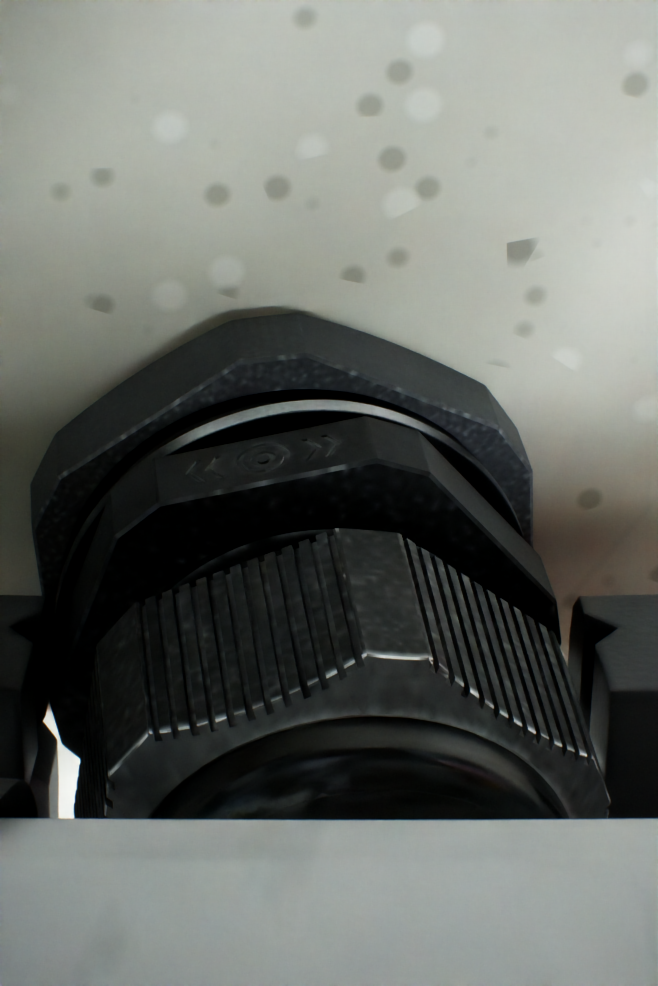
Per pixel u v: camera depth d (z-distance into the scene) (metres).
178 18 0.126
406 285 0.137
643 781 0.123
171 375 0.134
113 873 0.082
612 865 0.083
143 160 0.130
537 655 0.122
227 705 0.112
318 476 0.125
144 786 0.112
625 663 0.124
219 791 0.109
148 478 0.128
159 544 0.126
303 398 0.133
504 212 0.135
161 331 0.137
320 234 0.134
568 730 0.117
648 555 0.150
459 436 0.135
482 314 0.139
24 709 0.122
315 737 0.110
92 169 0.130
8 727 0.121
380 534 0.120
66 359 0.137
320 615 0.115
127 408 0.134
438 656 0.113
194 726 0.112
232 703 0.112
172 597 0.120
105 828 0.087
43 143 0.129
